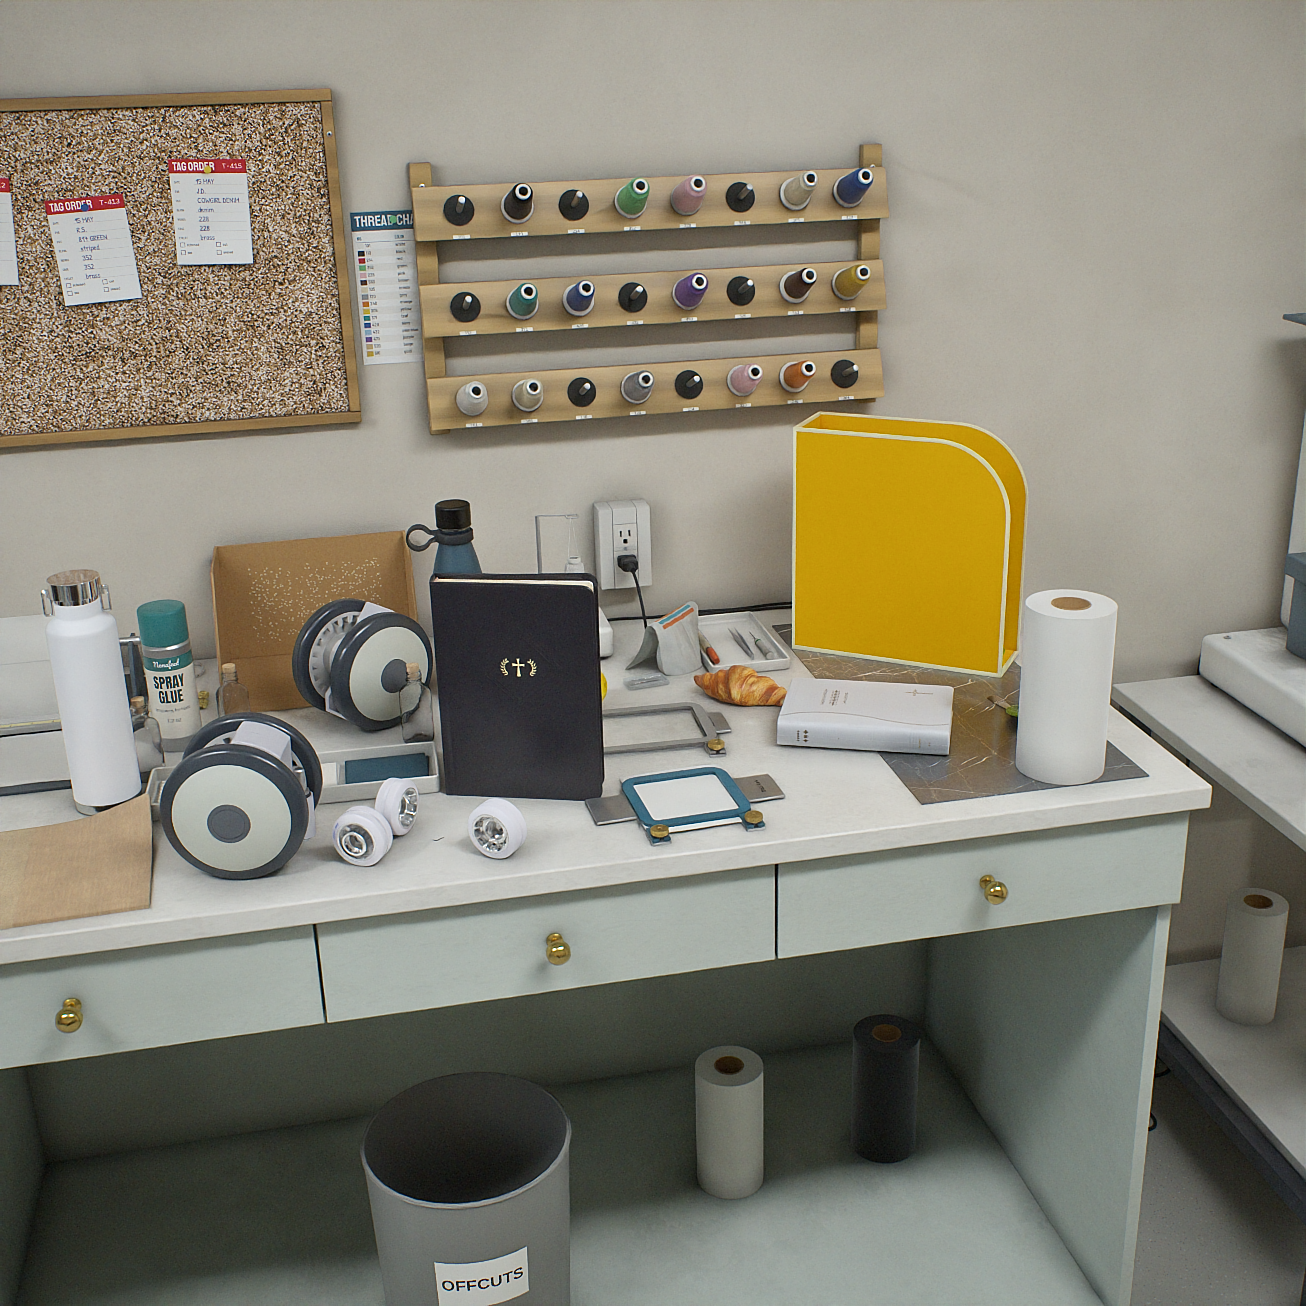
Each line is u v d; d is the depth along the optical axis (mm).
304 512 2215
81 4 1940
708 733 1949
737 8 2104
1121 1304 2102
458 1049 2559
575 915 1697
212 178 2028
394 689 1974
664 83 2118
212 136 2012
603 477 2289
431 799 1817
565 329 2204
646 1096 2588
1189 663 2613
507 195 2058
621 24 2080
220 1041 2462
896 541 2105
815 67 2152
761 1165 2371
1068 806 1766
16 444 2085
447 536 2011
